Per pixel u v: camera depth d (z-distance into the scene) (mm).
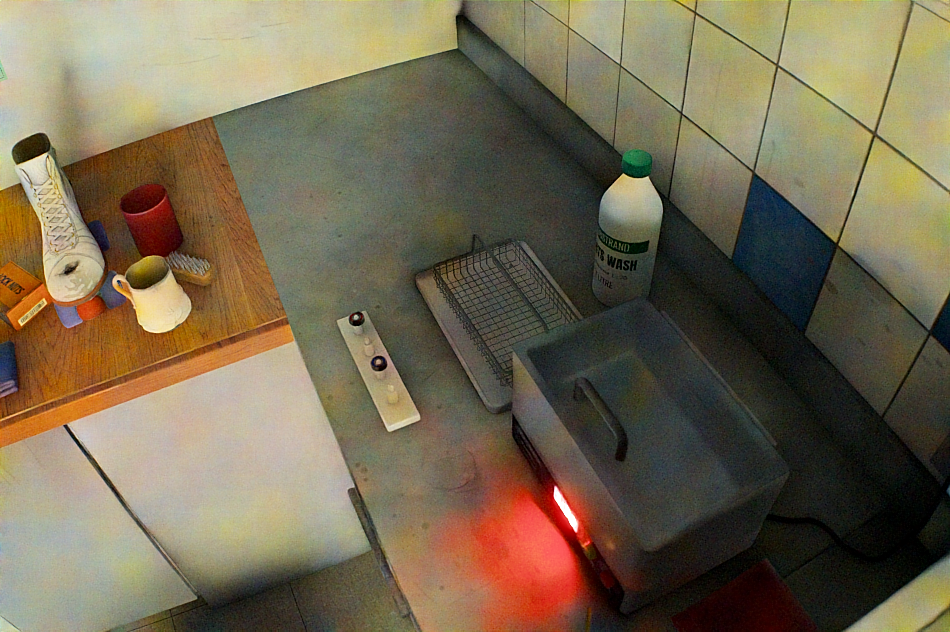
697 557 707
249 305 1106
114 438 1188
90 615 1481
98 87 1347
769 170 866
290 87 1539
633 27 1020
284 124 1454
